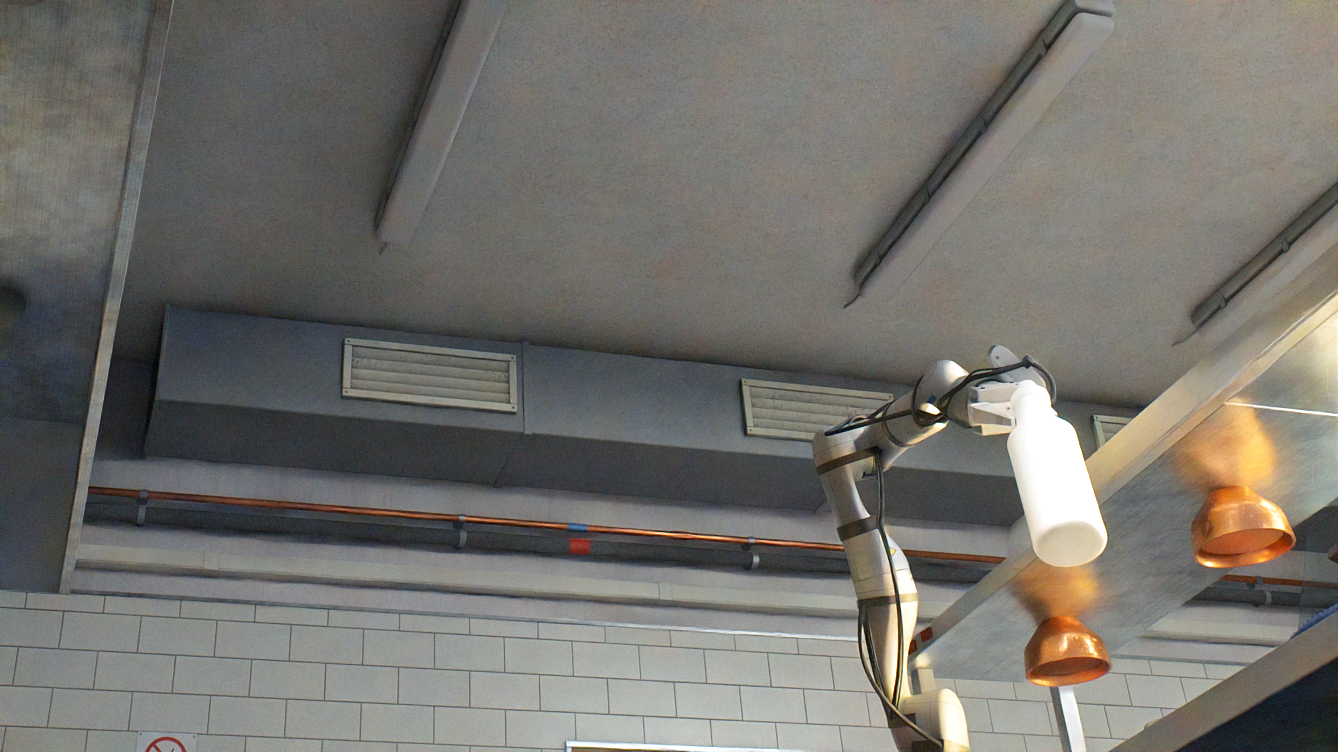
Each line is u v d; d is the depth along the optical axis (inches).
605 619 196.65
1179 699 212.16
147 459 192.27
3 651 175.28
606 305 194.71
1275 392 87.74
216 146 167.40
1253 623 222.41
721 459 200.07
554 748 185.80
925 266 191.67
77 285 151.64
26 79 128.90
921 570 209.35
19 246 146.36
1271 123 173.54
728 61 161.13
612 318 197.04
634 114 166.84
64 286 151.66
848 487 107.27
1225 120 172.72
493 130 167.69
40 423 170.49
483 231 181.55
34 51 126.42
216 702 178.37
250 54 156.72
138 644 179.71
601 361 200.84
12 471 166.74
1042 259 191.79
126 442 192.76
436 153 164.44
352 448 193.04
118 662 177.94
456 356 194.83
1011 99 163.76
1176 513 99.07
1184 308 202.05
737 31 157.74
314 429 189.00
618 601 197.87
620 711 190.42
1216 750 65.40
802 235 185.37
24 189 139.91
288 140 167.24
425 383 191.93
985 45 161.25
